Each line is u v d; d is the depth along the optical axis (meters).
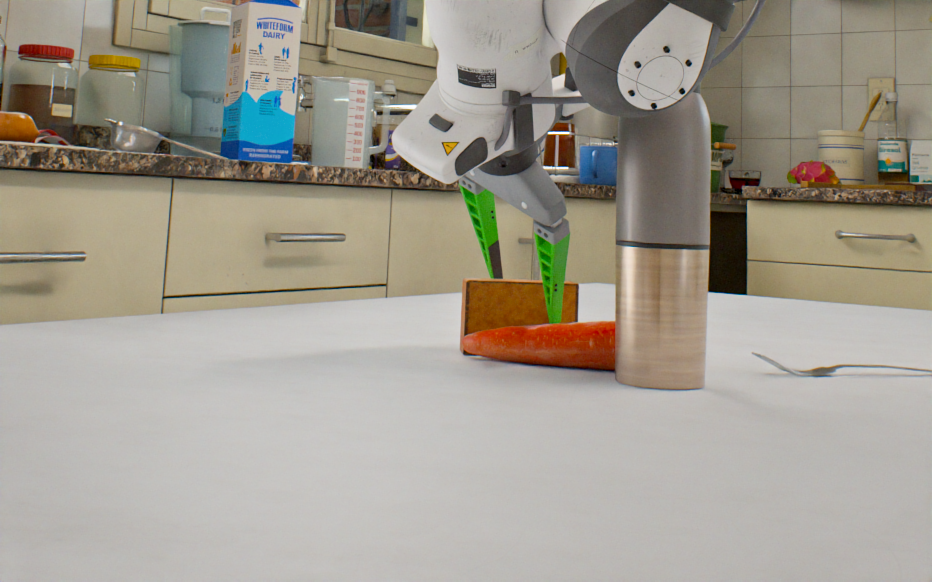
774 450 0.683
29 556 0.432
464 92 0.900
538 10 0.884
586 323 0.988
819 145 3.277
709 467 0.631
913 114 3.311
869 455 0.681
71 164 1.377
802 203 2.843
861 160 3.233
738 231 3.513
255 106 1.724
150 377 0.847
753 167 3.537
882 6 3.404
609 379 0.932
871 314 1.651
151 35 2.230
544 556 0.460
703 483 0.594
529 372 0.952
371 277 1.847
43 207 1.371
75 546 0.447
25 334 1.053
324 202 1.768
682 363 0.896
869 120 3.368
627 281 0.916
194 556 0.441
